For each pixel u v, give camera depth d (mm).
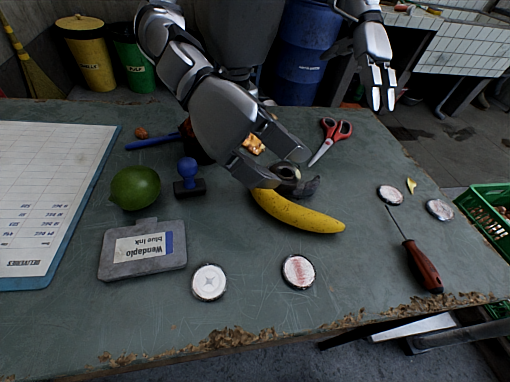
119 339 240
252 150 456
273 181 310
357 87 2317
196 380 814
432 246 365
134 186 304
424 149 1948
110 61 1858
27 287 259
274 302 282
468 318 1012
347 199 410
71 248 296
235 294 283
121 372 635
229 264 307
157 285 279
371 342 881
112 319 251
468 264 351
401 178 465
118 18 1823
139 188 308
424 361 936
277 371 858
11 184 343
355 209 397
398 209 409
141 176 313
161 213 345
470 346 994
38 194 337
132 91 2002
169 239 304
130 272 271
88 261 288
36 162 376
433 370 920
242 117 242
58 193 342
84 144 415
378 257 341
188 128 372
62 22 1585
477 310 978
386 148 529
